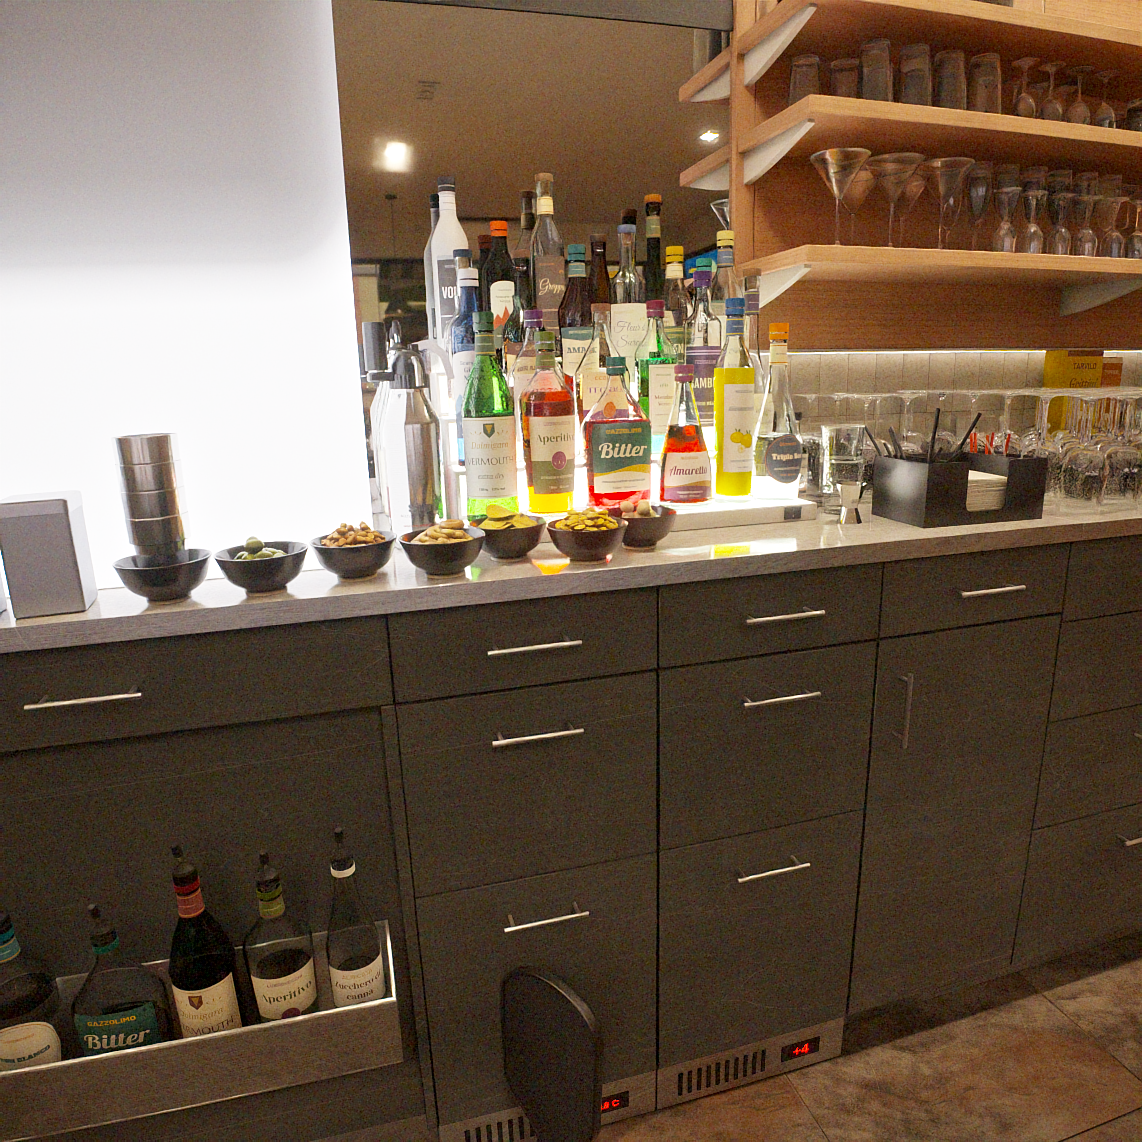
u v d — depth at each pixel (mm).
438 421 1196
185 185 953
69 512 903
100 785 989
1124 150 1557
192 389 1009
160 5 901
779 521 1343
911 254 1445
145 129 927
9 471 971
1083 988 1569
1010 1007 1534
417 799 1081
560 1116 1122
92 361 969
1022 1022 1495
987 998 1561
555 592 1046
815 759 1254
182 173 949
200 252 975
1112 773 1464
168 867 1037
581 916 1160
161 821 1021
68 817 987
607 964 1235
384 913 1141
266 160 971
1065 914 1522
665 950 1261
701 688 1165
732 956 1303
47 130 899
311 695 1008
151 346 984
